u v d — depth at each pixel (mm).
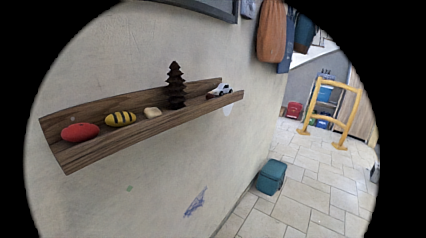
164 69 350
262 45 590
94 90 251
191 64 411
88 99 249
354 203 1478
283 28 613
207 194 823
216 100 393
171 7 295
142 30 273
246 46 606
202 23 382
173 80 313
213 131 637
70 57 199
